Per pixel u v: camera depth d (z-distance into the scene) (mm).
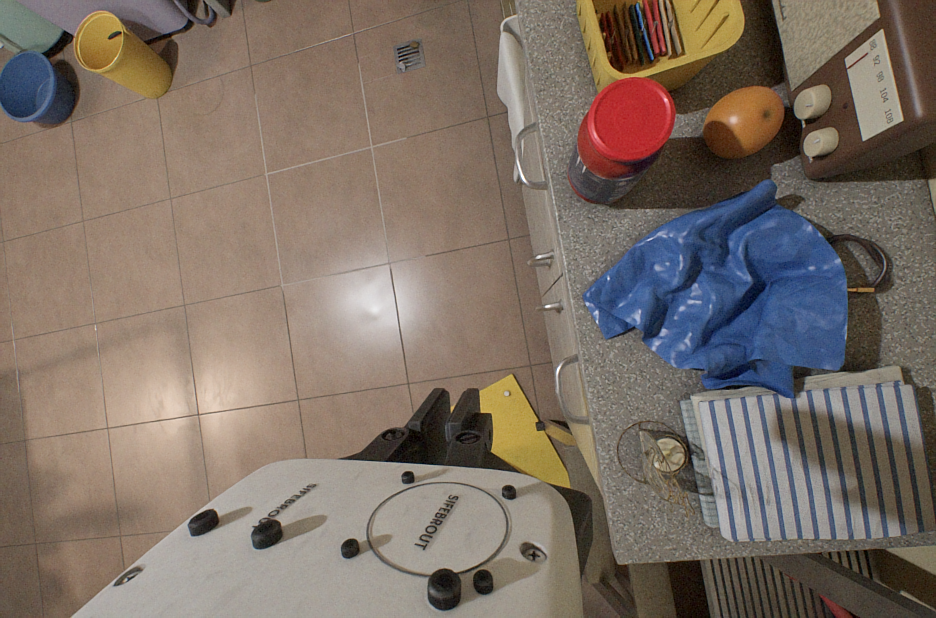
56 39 1629
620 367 461
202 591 70
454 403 1363
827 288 381
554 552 76
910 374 411
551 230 662
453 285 1372
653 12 457
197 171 1560
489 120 1363
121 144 1626
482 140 1365
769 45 441
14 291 1706
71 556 1626
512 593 67
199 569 76
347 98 1456
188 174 1567
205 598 68
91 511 1613
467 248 1368
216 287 1534
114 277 1618
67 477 1638
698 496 444
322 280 1458
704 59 382
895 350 414
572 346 647
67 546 1630
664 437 442
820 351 372
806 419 393
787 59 417
